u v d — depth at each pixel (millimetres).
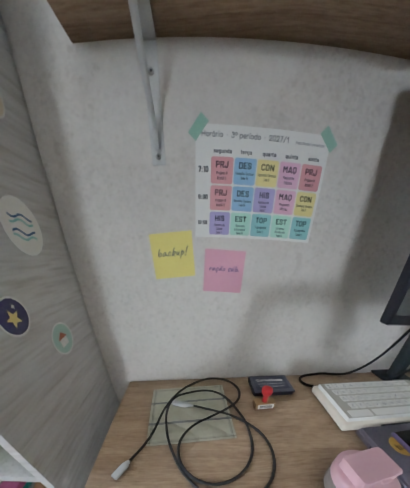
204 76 205
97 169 256
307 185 276
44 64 187
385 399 368
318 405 402
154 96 213
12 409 208
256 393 420
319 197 287
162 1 147
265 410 394
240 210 296
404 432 295
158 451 318
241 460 302
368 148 248
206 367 480
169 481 275
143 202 285
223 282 365
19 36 170
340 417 345
